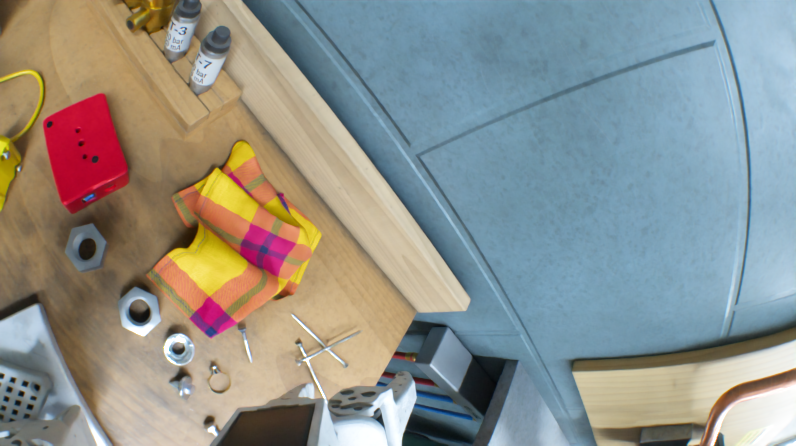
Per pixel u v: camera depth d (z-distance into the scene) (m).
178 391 0.171
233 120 0.250
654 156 0.144
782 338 0.104
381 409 0.121
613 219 0.190
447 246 0.302
